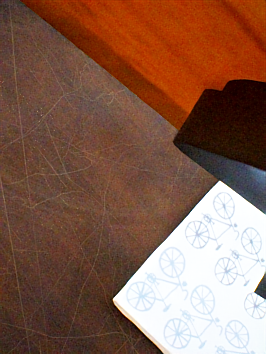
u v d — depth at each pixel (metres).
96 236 0.402
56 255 0.384
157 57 0.059
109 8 0.055
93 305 0.382
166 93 0.067
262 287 0.050
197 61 0.055
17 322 0.355
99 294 0.387
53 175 0.406
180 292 0.397
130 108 0.458
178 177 0.453
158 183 0.442
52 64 0.442
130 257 0.408
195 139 0.052
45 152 0.410
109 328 0.380
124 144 0.443
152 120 0.463
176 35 0.053
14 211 0.383
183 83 0.062
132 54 0.062
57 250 0.386
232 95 0.051
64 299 0.375
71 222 0.398
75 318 0.373
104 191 0.419
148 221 0.425
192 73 0.058
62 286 0.377
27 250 0.377
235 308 0.412
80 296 0.380
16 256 0.372
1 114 0.407
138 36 0.057
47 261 0.380
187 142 0.053
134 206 0.425
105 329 0.379
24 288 0.366
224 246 0.426
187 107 0.067
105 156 0.431
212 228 0.425
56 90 0.435
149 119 0.462
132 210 0.423
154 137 0.458
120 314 0.387
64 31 0.066
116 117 0.449
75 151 0.421
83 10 0.058
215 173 0.058
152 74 0.064
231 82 0.055
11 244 0.373
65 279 0.380
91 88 0.449
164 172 0.449
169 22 0.051
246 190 0.057
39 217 0.389
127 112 0.456
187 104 0.066
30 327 0.358
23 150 0.403
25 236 0.380
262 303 0.424
